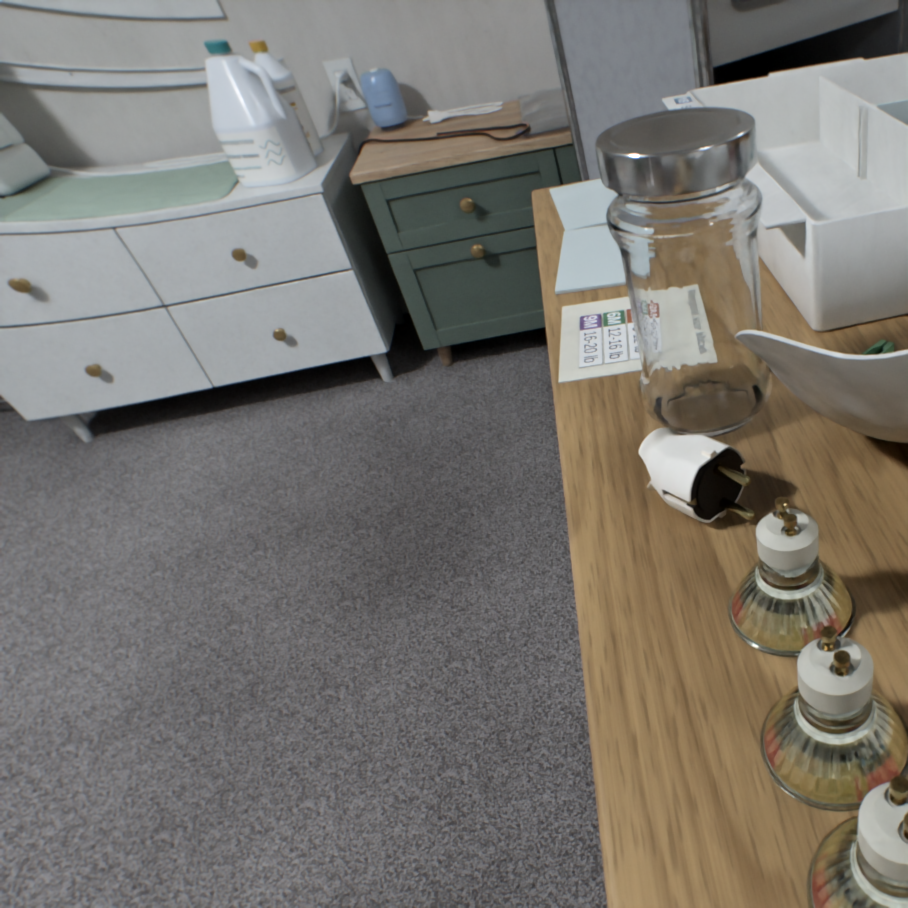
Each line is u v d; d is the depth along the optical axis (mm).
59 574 1606
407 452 1796
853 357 255
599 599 331
